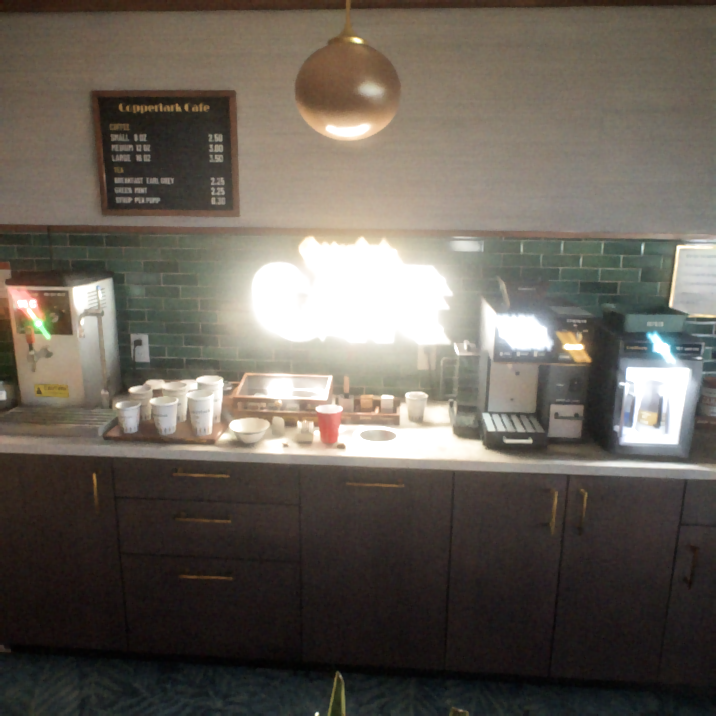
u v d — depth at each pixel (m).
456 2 2.197
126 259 2.512
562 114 2.278
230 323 2.544
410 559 2.085
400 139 2.338
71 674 2.281
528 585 2.076
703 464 1.926
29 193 2.487
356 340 2.523
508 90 2.272
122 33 2.320
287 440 2.086
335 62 1.781
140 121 2.377
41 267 2.545
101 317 2.236
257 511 2.083
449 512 2.034
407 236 2.411
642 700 2.188
